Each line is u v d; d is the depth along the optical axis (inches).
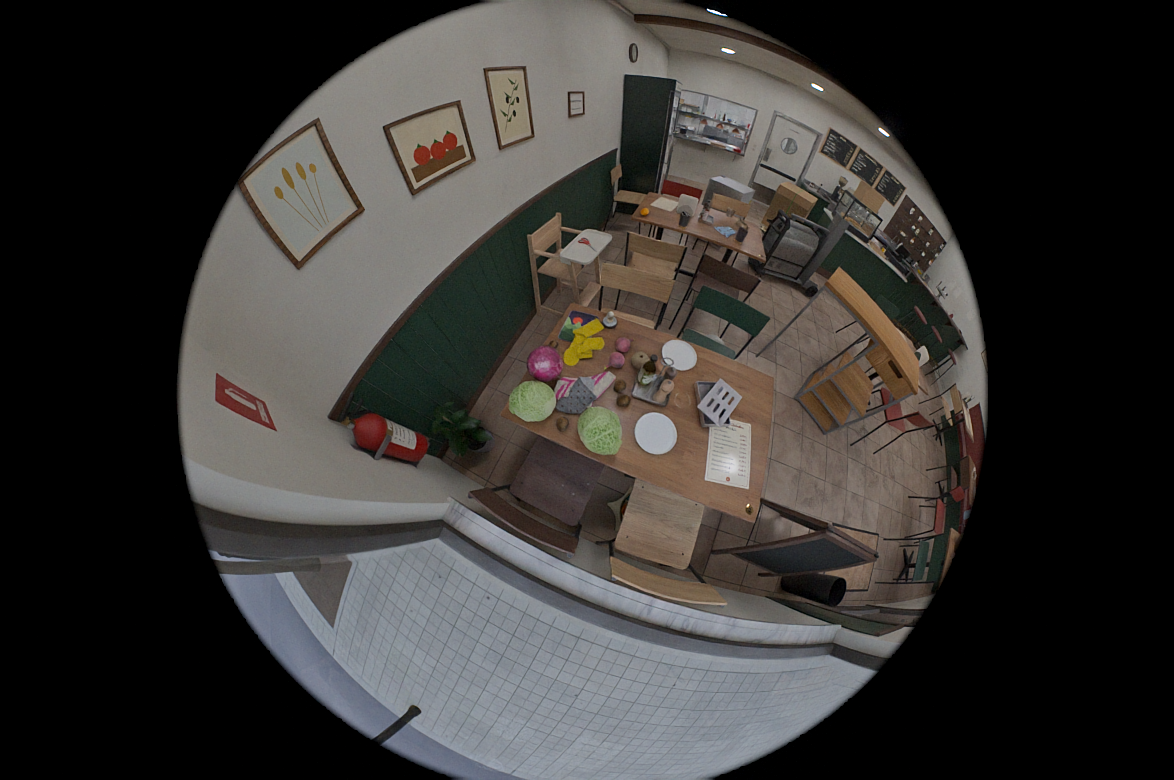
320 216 16.74
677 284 93.72
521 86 29.21
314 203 14.87
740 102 81.67
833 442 62.21
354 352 31.17
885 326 36.81
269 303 15.09
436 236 37.06
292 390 21.95
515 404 34.23
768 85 56.85
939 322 53.80
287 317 18.42
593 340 44.49
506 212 50.74
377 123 14.90
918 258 72.31
